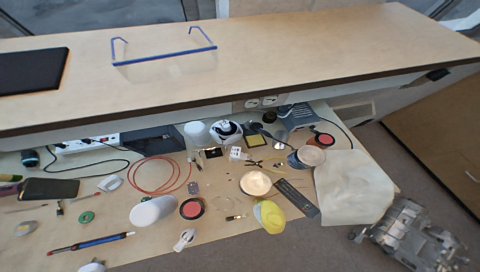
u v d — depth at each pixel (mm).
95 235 478
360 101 1054
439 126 1241
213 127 617
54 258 449
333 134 670
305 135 666
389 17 370
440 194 1371
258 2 343
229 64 275
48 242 468
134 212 384
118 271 1086
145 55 285
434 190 1387
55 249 460
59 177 565
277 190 551
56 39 307
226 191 548
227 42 309
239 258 1130
